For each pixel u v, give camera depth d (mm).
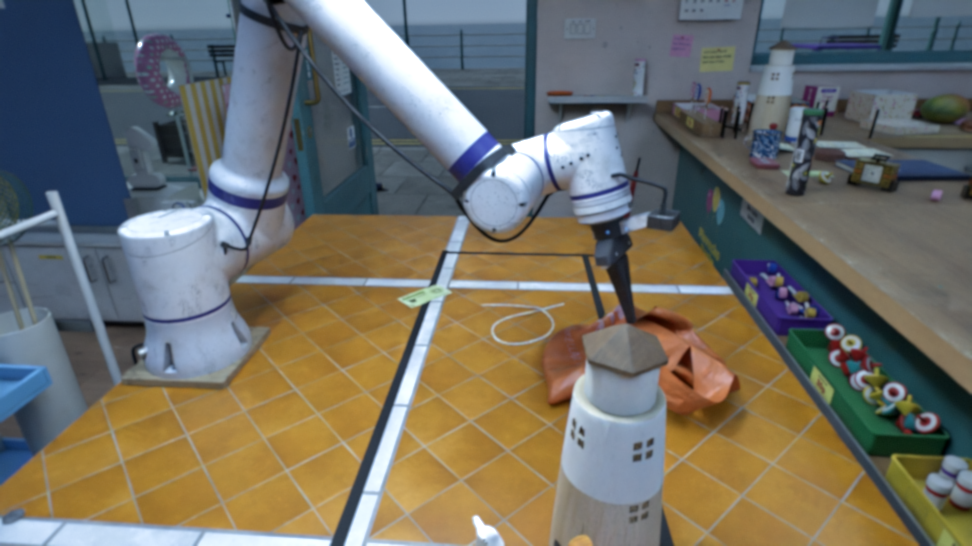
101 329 1469
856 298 1221
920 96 2566
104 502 798
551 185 925
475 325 1247
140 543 733
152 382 1049
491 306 1330
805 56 2663
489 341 1183
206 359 1051
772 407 967
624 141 2781
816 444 881
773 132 1781
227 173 1095
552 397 964
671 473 830
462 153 810
